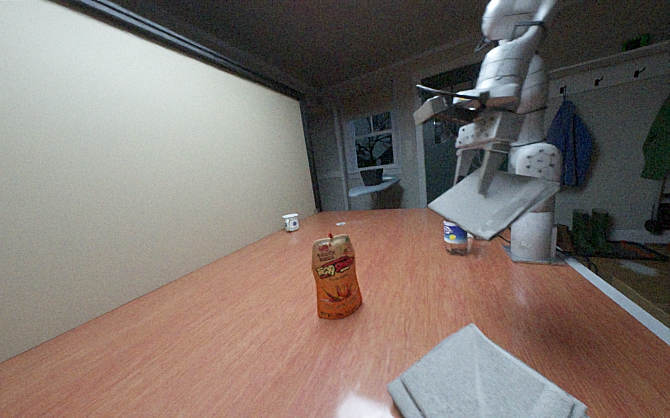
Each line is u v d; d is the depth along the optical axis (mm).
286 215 1308
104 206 633
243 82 1118
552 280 502
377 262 715
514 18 331
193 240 859
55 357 470
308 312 506
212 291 670
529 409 225
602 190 1976
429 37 2306
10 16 503
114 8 644
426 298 499
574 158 1870
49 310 537
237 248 1046
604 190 1970
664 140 1700
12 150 499
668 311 1193
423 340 385
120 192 666
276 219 1307
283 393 325
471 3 1864
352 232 1081
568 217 2131
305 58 2389
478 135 366
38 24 539
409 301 496
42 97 540
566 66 1725
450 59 2279
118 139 667
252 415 300
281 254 909
